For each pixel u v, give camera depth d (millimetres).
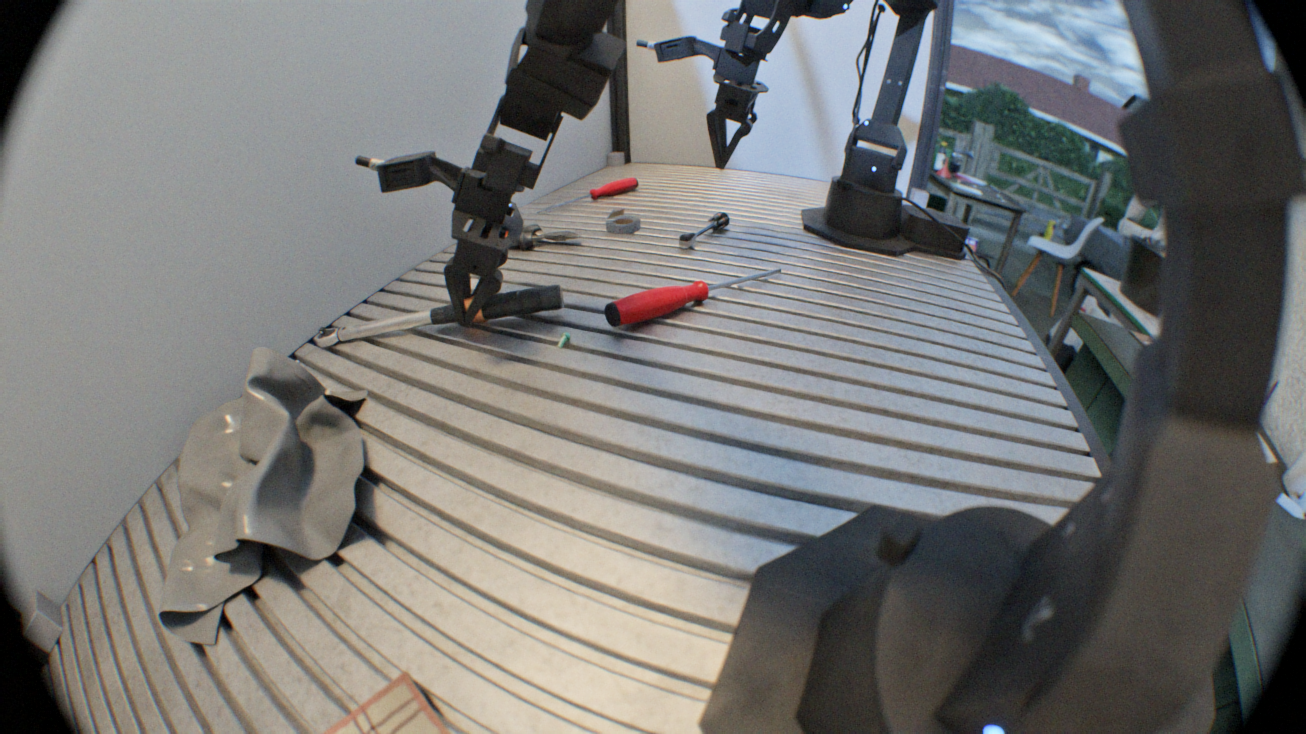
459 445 263
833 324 381
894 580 108
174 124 156
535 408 293
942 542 116
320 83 292
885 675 84
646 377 321
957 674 78
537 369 330
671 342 361
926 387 303
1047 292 2523
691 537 211
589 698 141
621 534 213
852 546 190
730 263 496
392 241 472
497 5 488
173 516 179
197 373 241
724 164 457
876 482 232
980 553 109
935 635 90
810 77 777
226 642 116
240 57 190
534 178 296
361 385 313
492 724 126
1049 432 247
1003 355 336
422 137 465
